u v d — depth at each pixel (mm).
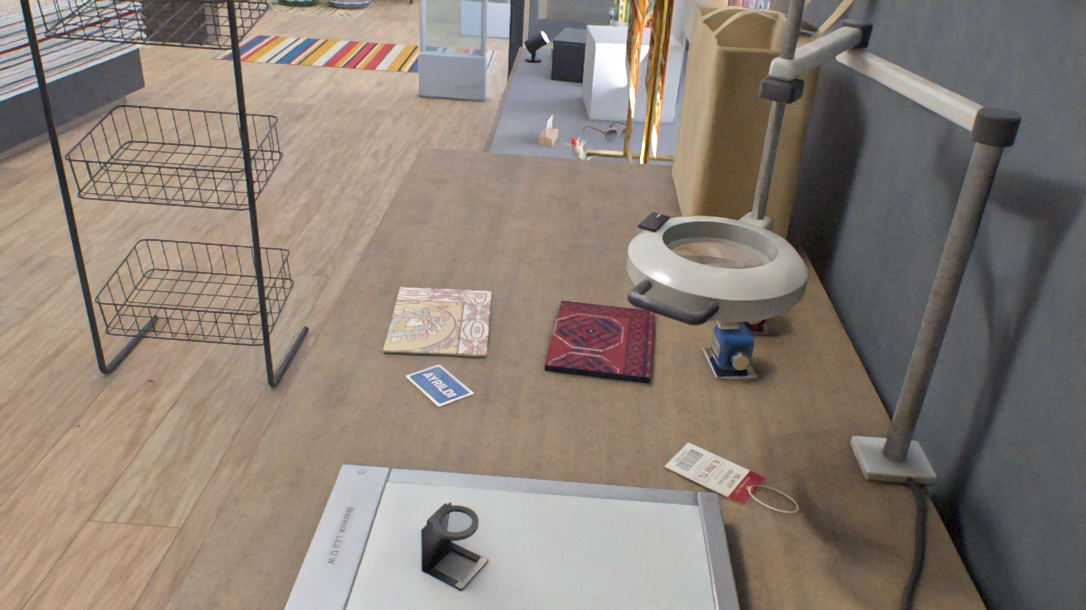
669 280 716
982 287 867
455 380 972
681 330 1104
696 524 748
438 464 845
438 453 859
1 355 2572
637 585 683
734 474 854
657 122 2377
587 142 3220
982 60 903
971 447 865
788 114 1228
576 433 901
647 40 3428
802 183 1561
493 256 1263
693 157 1316
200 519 2025
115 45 4532
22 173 3827
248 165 2168
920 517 807
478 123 4868
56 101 4145
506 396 953
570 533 730
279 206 3672
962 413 889
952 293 782
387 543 707
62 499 2057
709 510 764
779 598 719
